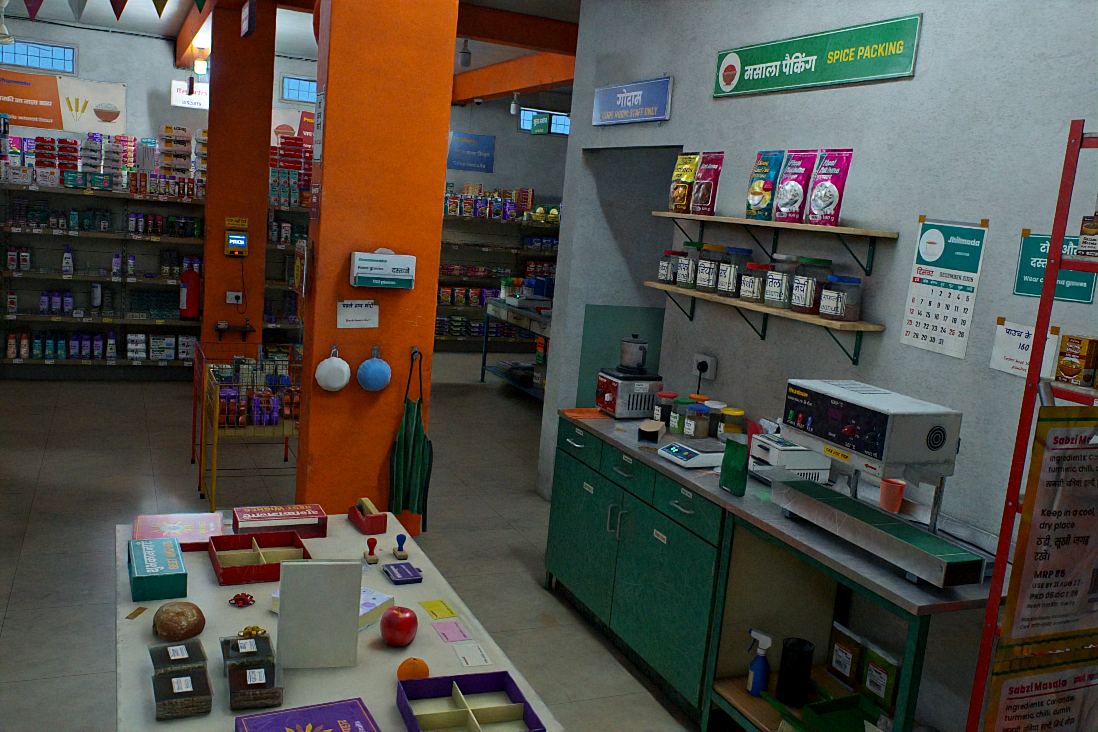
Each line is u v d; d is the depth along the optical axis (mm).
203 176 8645
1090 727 384
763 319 3967
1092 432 353
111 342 8012
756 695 3226
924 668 3164
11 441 6097
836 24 3605
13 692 3247
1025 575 353
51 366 7866
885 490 3205
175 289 8510
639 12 4963
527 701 1739
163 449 6228
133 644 1910
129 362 8066
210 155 7361
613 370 4362
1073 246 2699
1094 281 2640
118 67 11293
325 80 3339
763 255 3984
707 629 3293
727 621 3311
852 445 2773
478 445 7062
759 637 3225
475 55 10751
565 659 3848
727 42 4245
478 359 10842
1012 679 361
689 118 4515
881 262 3373
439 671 1915
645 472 3688
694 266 4214
